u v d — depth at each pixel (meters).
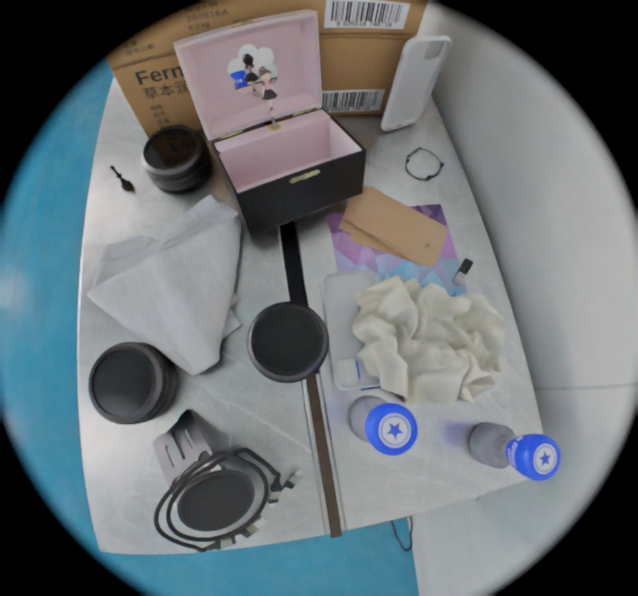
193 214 0.370
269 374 0.301
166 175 0.355
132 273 0.328
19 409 0.963
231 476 0.260
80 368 0.325
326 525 0.301
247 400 0.329
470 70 0.410
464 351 0.318
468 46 0.393
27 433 0.944
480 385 0.326
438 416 0.337
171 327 0.309
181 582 0.865
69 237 1.150
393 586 0.904
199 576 0.877
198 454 0.279
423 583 0.904
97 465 0.300
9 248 1.121
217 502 0.259
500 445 0.292
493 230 0.448
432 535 0.851
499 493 0.503
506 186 0.401
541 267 0.365
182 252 0.336
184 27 0.264
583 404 0.318
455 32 0.409
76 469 0.934
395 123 0.435
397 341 0.341
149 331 0.311
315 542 0.933
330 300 0.362
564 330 0.340
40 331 1.046
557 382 0.359
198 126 0.409
